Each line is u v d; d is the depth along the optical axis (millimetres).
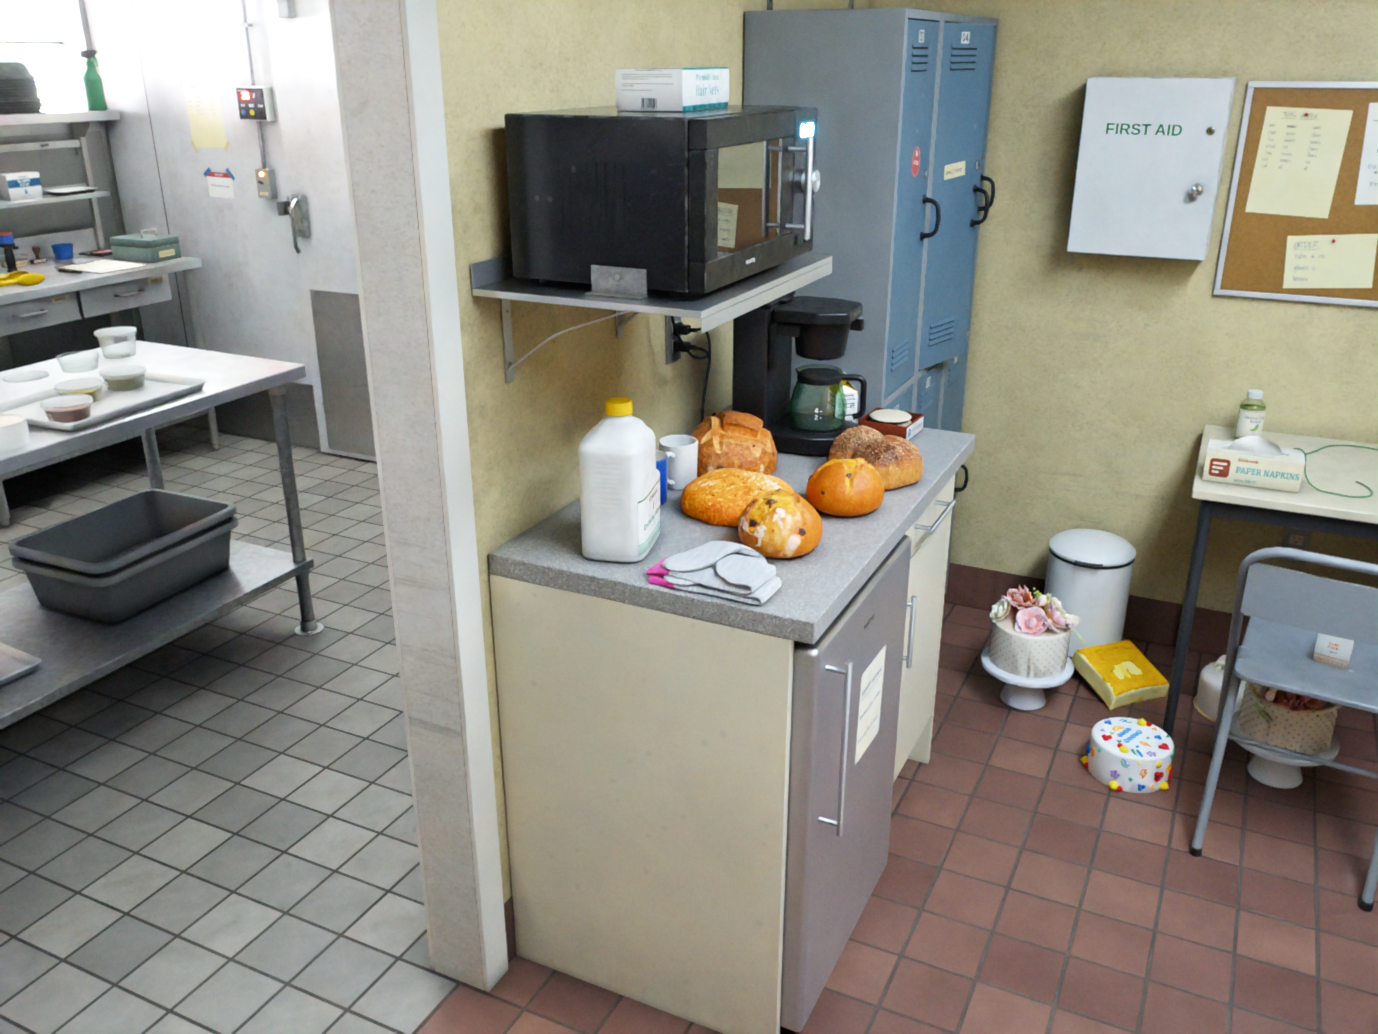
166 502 3676
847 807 2186
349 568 4215
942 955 2397
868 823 2364
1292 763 2839
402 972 2355
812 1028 2218
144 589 3311
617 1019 2239
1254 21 3001
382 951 2410
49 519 4668
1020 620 3194
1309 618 2400
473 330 1924
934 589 2764
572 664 2062
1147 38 3121
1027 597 3205
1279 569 2409
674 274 1787
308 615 3724
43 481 5086
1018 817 2830
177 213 5374
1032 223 3410
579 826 2191
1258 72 3035
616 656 2010
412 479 1935
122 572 3199
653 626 1952
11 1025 2228
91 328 5514
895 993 2300
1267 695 2847
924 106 2730
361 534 4515
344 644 3670
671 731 2012
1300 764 2835
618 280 1829
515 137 1830
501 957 2328
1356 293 3091
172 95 5146
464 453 1937
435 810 2192
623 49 2206
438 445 1885
